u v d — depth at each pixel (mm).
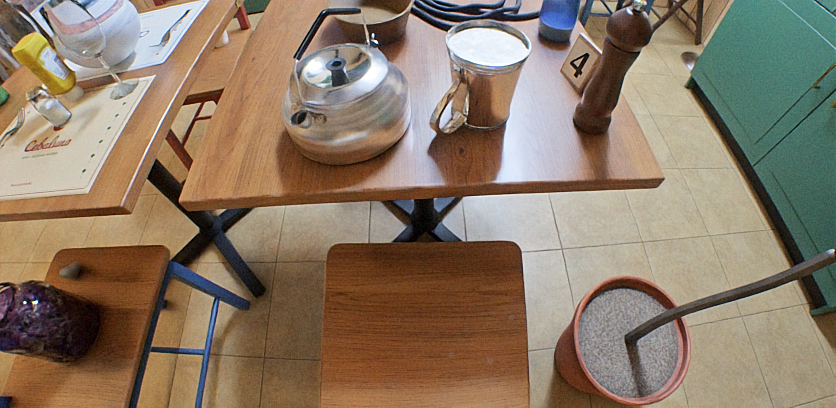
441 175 451
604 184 450
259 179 457
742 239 1173
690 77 1597
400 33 607
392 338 617
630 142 476
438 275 679
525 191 458
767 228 1193
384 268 689
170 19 747
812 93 936
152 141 514
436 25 641
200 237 1192
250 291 1135
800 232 1024
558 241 1206
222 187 452
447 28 626
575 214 1260
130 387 562
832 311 986
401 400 559
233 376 983
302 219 1280
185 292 1130
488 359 592
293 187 448
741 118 1274
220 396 949
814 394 851
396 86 447
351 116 415
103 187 463
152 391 945
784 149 1076
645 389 697
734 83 1287
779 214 1170
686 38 1938
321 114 410
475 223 1254
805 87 958
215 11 743
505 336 613
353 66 438
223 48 1142
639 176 444
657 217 1241
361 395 564
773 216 1200
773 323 991
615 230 1220
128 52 630
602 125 467
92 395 543
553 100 522
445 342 611
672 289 1088
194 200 444
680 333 753
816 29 884
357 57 443
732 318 1015
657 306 799
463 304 648
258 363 1007
